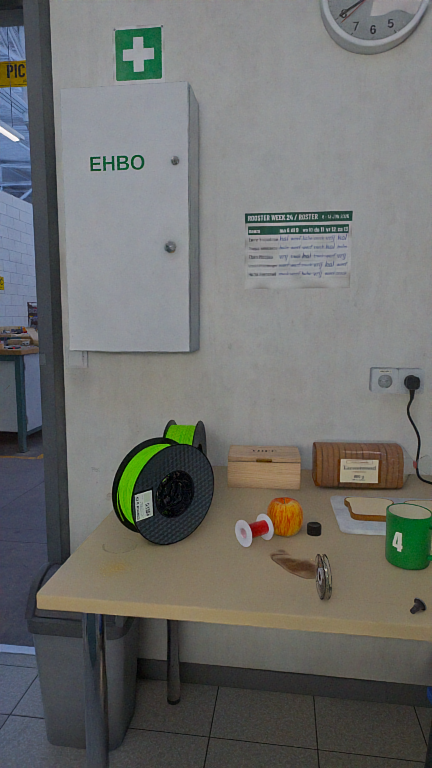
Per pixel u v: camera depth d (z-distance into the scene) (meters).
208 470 1.037
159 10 1.392
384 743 1.407
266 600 0.795
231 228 1.439
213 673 1.615
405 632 0.737
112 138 1.304
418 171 1.355
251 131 1.399
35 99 1.399
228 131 1.407
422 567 0.889
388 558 0.916
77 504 1.611
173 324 1.343
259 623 0.765
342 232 1.399
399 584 0.845
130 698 1.455
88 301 1.367
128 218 1.324
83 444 1.583
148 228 1.320
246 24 1.366
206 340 1.489
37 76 1.391
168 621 1.513
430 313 1.396
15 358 4.325
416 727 1.463
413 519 0.875
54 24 1.434
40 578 1.383
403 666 1.533
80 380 1.557
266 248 1.432
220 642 1.605
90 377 1.552
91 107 1.301
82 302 1.369
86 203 1.334
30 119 1.408
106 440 1.571
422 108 1.334
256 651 1.592
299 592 0.819
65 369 1.560
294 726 1.464
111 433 1.566
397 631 0.738
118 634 1.304
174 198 1.301
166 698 1.569
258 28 1.364
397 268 1.392
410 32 1.299
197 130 1.395
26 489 3.473
